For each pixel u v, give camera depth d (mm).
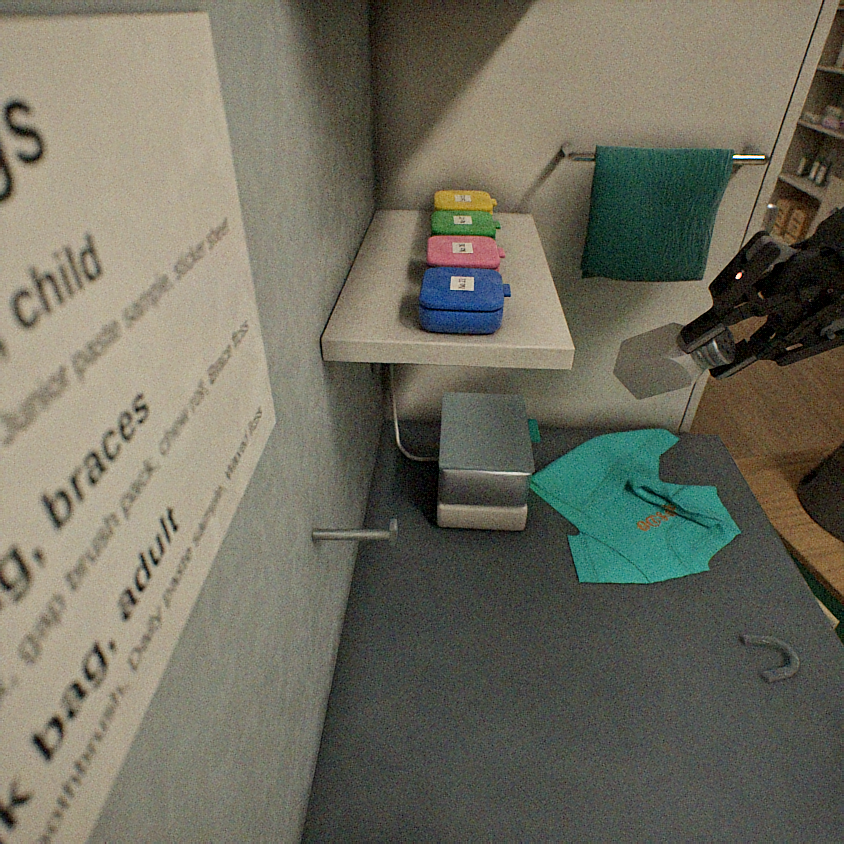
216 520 276
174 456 230
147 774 224
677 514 827
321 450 515
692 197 707
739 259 452
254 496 337
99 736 187
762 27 663
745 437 2278
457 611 695
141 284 200
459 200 723
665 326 542
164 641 228
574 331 899
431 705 601
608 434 960
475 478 745
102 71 173
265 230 336
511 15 671
